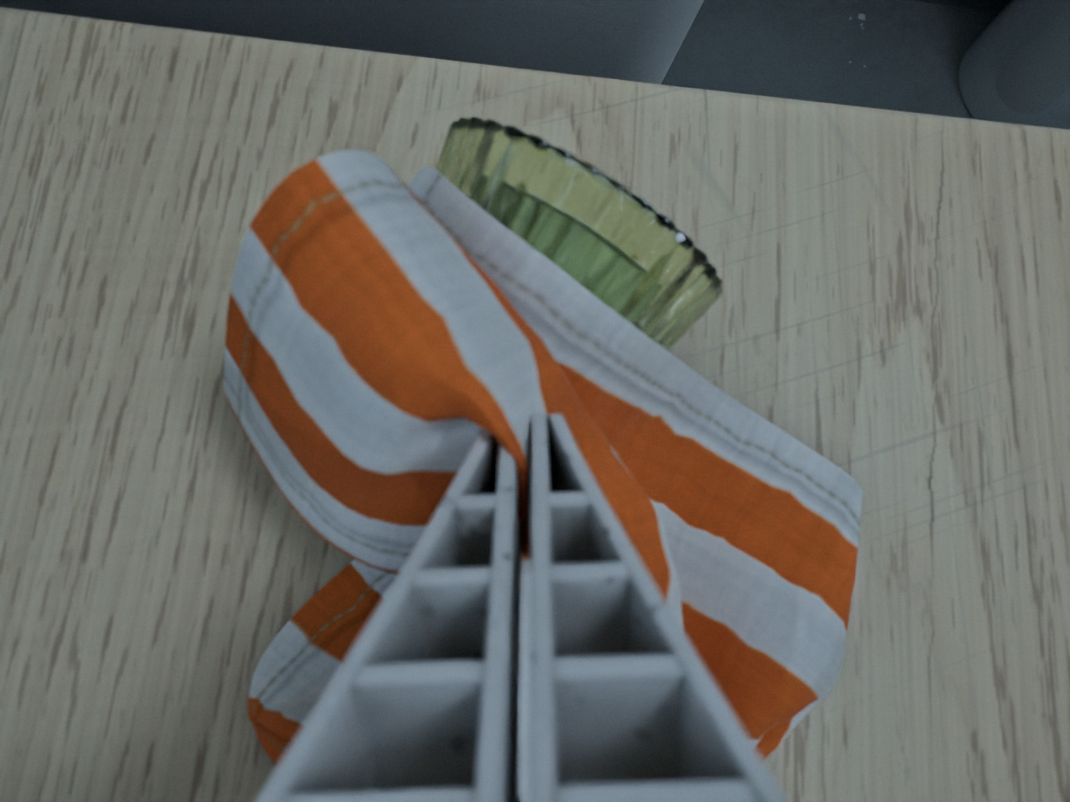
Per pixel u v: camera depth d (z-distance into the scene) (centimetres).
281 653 15.7
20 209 17.6
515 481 10.0
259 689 15.3
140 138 18.1
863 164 19.4
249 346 12.5
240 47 18.8
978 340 18.6
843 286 18.7
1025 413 18.3
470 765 7.8
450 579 8.3
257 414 13.5
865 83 113.8
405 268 10.6
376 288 10.4
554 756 6.4
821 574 15.9
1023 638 17.2
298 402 11.9
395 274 10.5
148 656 15.8
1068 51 97.4
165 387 17.0
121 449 16.6
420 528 13.1
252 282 11.6
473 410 10.2
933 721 16.7
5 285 17.2
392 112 18.8
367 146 18.5
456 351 10.3
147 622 15.9
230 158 18.2
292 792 6.3
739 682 15.4
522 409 10.9
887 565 17.3
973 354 18.5
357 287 10.5
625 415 14.8
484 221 12.9
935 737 16.6
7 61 18.3
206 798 15.3
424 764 7.8
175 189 17.9
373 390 10.7
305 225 10.7
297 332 11.2
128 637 15.8
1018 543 17.6
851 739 16.5
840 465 17.7
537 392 11.5
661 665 7.2
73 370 16.9
